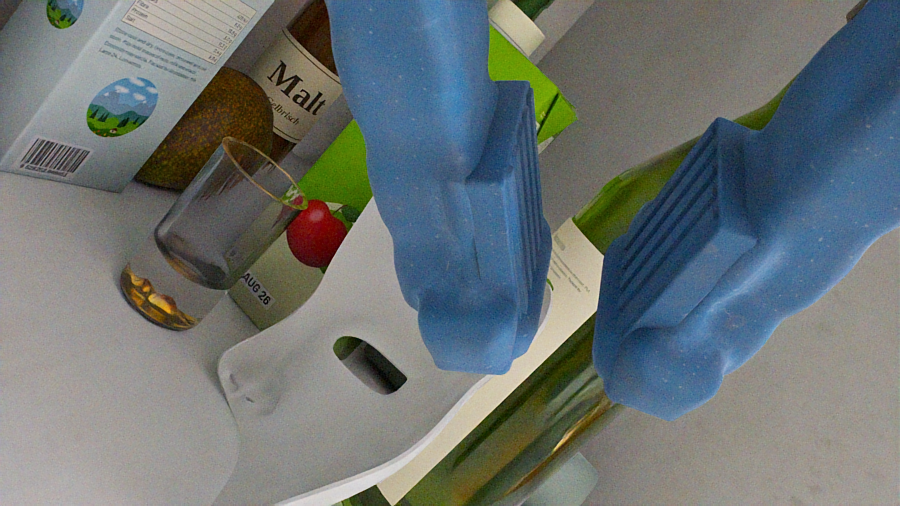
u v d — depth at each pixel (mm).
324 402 310
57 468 234
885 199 94
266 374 341
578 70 696
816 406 416
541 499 426
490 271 118
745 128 117
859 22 96
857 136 89
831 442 402
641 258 125
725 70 573
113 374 286
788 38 546
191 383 318
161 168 411
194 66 365
